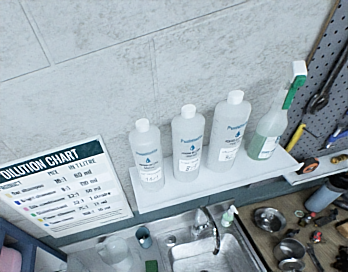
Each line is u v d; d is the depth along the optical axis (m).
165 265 1.020
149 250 1.087
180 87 0.511
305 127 0.659
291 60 0.511
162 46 0.429
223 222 1.046
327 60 0.505
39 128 0.525
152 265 1.006
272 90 0.574
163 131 0.612
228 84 0.530
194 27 0.413
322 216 1.020
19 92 0.446
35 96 0.460
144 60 0.444
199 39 0.432
